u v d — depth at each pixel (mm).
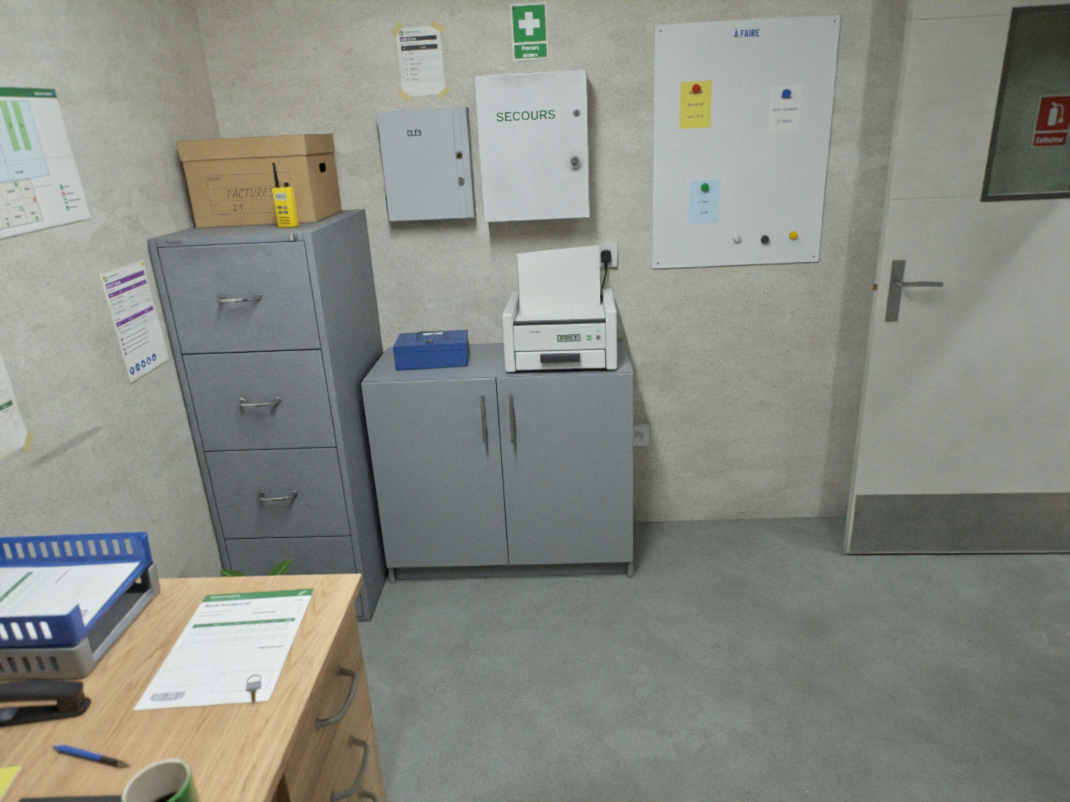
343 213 2474
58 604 1276
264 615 1333
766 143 2471
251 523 2354
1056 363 2398
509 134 2350
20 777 1016
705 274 2644
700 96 2424
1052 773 1790
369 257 2628
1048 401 2445
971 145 2179
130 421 1944
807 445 2873
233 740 1060
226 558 2404
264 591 1405
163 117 2161
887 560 2670
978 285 2324
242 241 2029
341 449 2249
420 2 2357
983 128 2161
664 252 2612
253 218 2247
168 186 2176
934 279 2326
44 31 1667
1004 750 1860
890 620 2356
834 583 2555
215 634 1288
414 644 2358
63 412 1686
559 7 2350
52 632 1166
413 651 2327
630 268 2644
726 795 1776
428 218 2520
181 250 2043
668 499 2976
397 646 2353
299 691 1148
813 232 2572
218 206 2235
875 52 2370
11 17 1566
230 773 1005
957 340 2391
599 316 2400
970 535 2640
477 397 2389
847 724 1964
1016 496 2574
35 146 1623
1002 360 2406
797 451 2883
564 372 2388
